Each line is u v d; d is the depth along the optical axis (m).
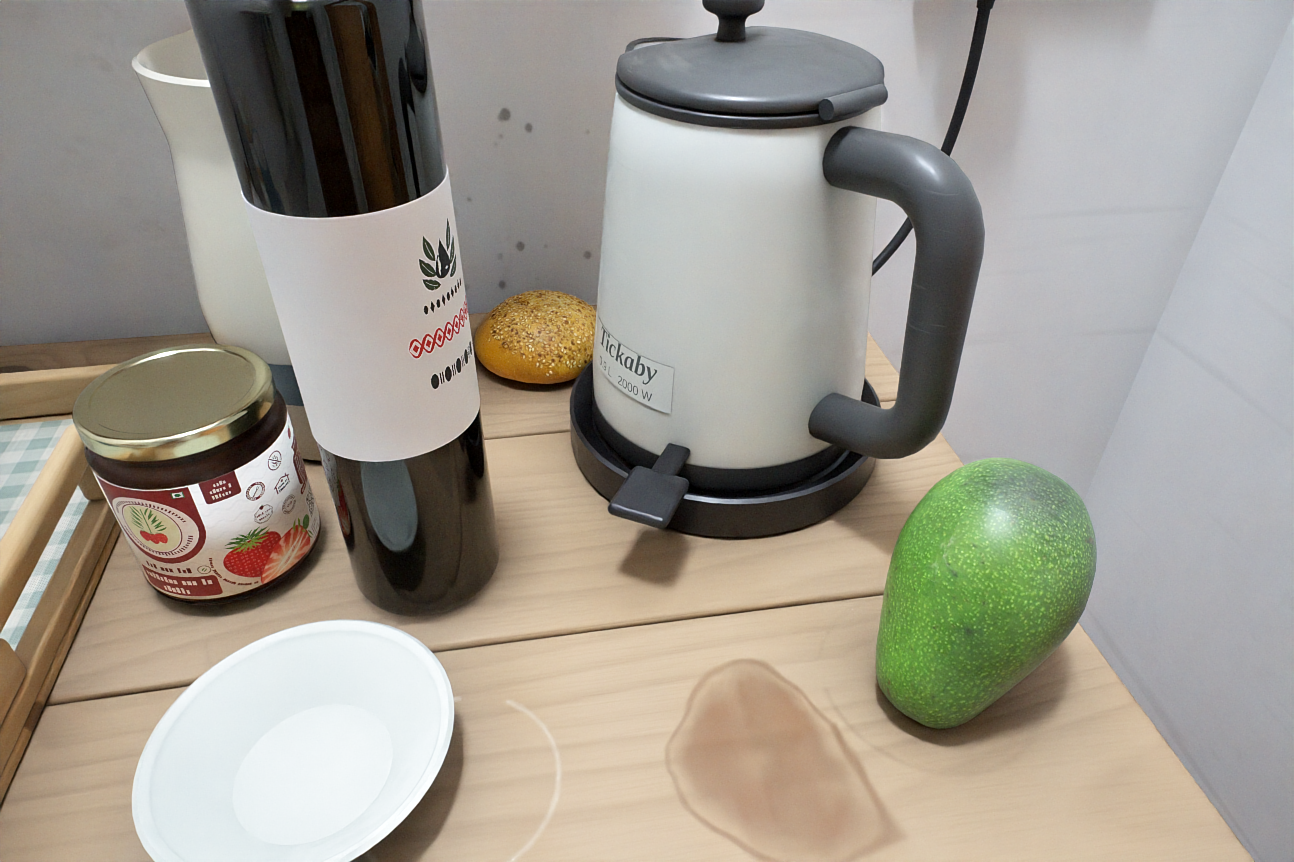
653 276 0.346
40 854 0.278
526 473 0.425
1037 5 0.523
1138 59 0.554
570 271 0.575
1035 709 0.321
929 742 0.310
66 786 0.296
